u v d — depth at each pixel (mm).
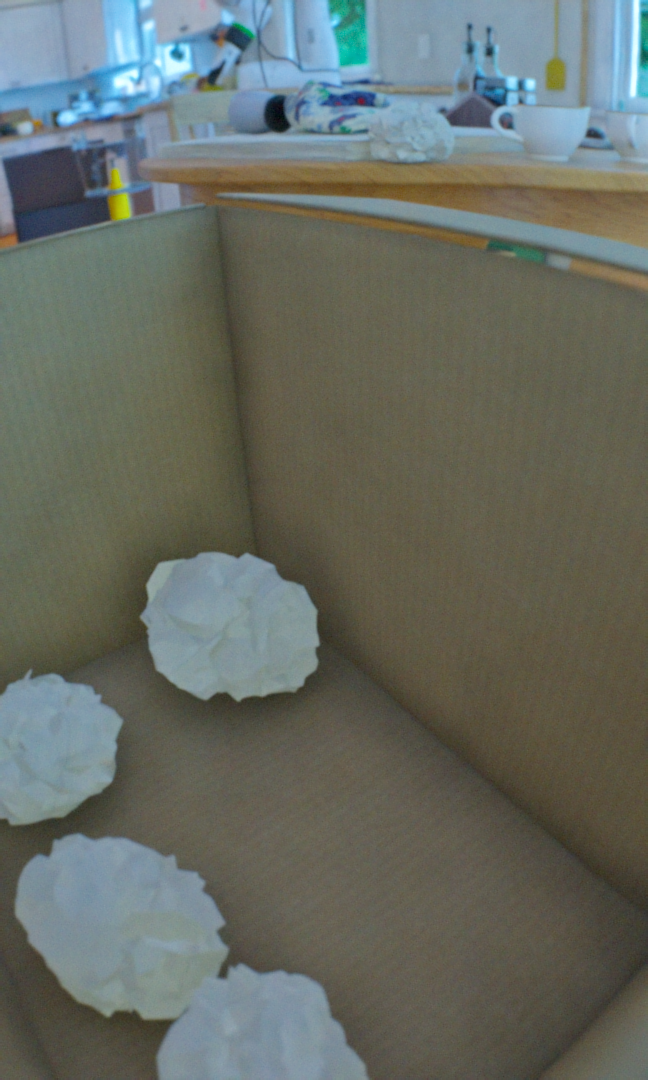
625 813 295
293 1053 213
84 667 493
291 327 383
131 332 405
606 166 620
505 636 328
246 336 430
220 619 416
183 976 266
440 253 267
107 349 400
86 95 5795
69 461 417
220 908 334
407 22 2676
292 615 440
